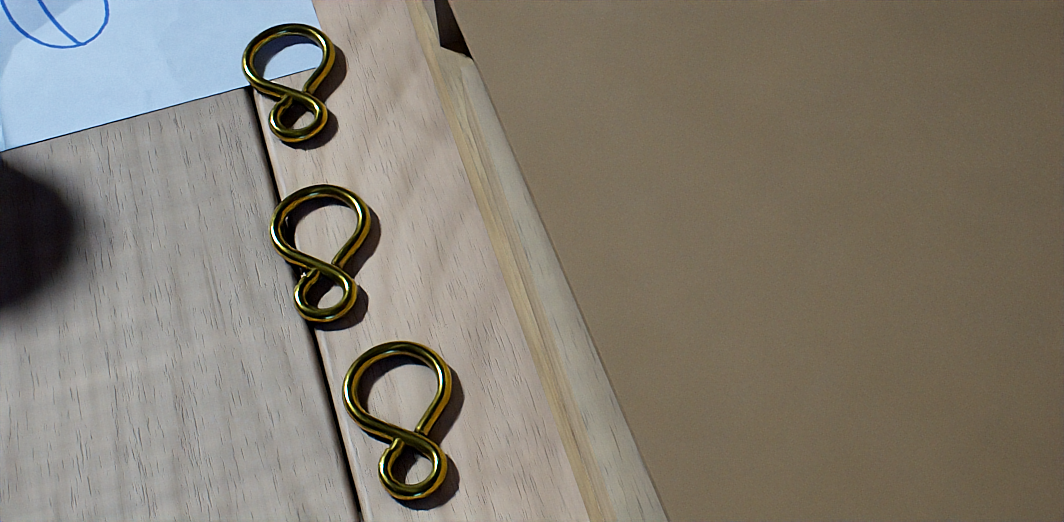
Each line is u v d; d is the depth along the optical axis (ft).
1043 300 1.147
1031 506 1.051
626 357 1.134
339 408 1.271
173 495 1.229
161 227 1.387
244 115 1.461
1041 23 1.310
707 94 1.280
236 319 1.325
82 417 1.275
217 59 1.504
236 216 1.391
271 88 1.464
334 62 1.488
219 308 1.333
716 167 1.234
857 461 1.076
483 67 1.308
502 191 1.249
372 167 1.418
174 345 1.313
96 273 1.360
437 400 1.257
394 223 1.379
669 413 1.105
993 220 1.192
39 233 1.389
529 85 1.294
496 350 1.296
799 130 1.253
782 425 1.095
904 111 1.260
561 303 1.176
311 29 1.504
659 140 1.253
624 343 1.141
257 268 1.356
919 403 1.101
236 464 1.243
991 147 1.234
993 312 1.143
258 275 1.352
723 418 1.101
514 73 1.303
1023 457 1.072
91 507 1.226
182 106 1.471
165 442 1.258
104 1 1.557
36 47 1.524
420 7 1.451
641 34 1.323
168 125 1.458
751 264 1.178
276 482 1.232
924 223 1.193
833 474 1.071
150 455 1.251
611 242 1.195
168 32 1.528
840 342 1.133
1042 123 1.246
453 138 1.434
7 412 1.281
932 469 1.070
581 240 1.198
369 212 1.379
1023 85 1.271
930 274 1.165
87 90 1.487
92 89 1.488
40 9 1.555
